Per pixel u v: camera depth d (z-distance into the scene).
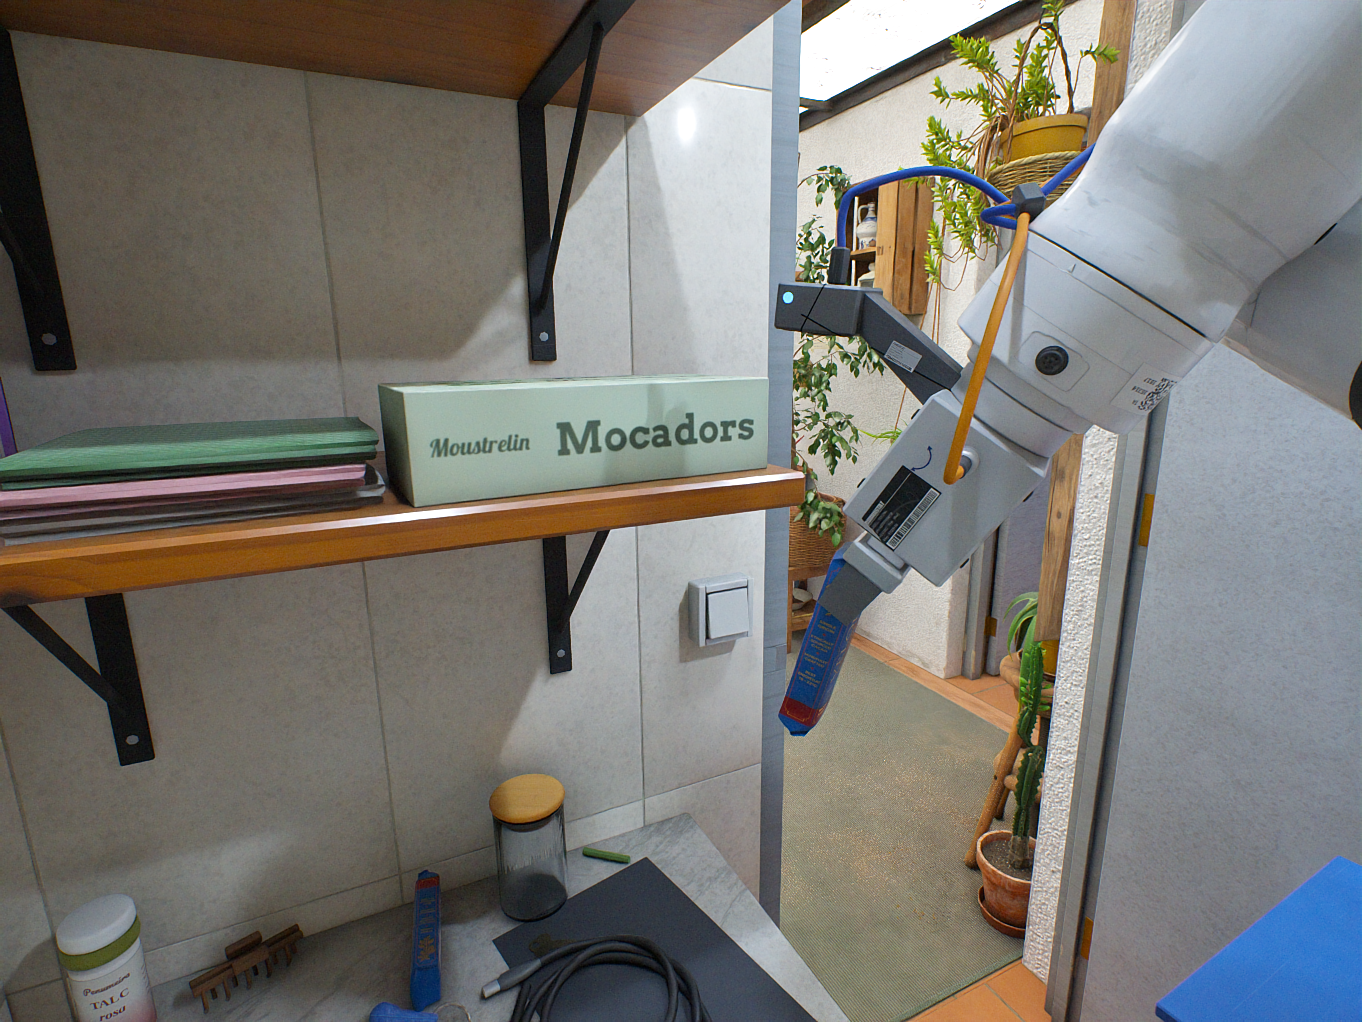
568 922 0.637
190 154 0.487
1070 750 1.411
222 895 0.592
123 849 0.553
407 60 0.487
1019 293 0.280
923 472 0.312
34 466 0.301
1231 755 1.062
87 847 0.542
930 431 0.306
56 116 0.454
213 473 0.338
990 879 1.637
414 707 0.632
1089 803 1.308
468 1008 0.555
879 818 2.065
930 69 2.639
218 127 0.491
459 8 0.414
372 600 0.598
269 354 0.530
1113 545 1.225
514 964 0.594
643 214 0.635
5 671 0.499
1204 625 1.074
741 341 0.704
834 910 1.731
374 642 0.606
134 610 0.525
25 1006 0.545
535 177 0.583
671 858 0.716
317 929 0.634
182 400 0.512
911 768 2.307
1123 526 1.194
